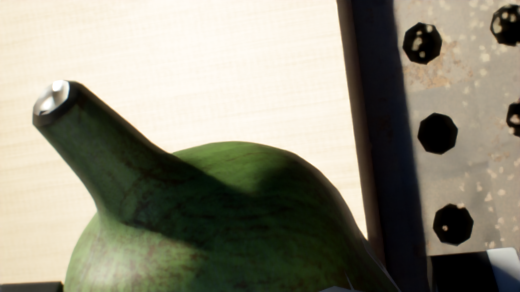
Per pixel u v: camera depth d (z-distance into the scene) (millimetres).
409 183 530
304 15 525
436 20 525
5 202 576
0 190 577
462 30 522
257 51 532
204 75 541
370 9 535
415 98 529
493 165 518
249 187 182
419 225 529
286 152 197
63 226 566
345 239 187
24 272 573
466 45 521
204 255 175
